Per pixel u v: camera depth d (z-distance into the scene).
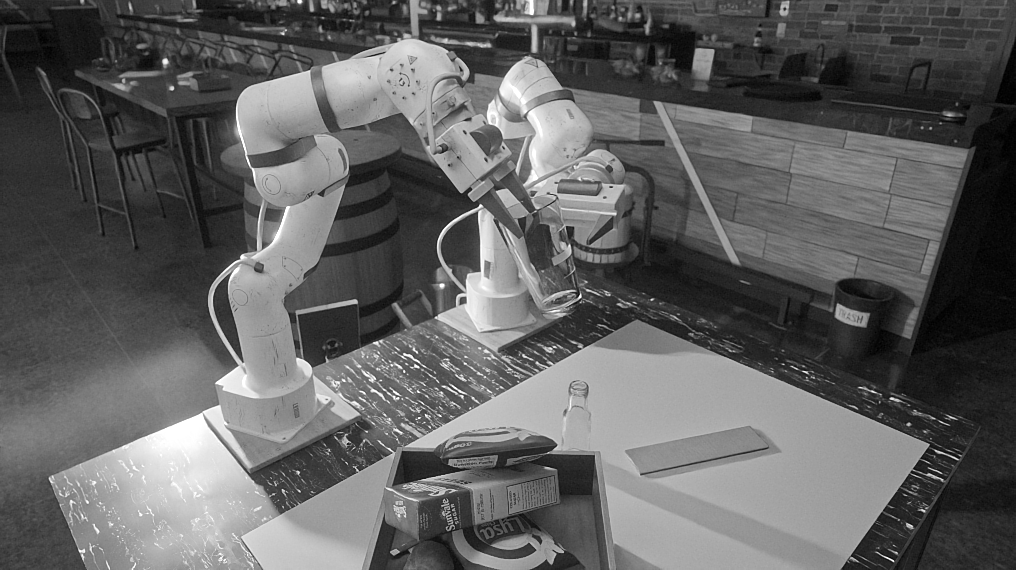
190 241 4.231
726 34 6.257
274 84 0.824
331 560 0.834
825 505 0.917
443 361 1.271
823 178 2.985
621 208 0.958
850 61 5.508
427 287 3.586
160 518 0.904
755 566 0.823
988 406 2.572
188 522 0.897
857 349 2.882
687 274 3.727
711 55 3.349
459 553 0.684
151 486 0.961
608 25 6.356
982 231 3.128
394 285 2.808
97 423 2.500
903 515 0.903
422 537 0.632
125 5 11.748
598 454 0.809
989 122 2.401
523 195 0.863
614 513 0.905
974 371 2.800
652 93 3.262
